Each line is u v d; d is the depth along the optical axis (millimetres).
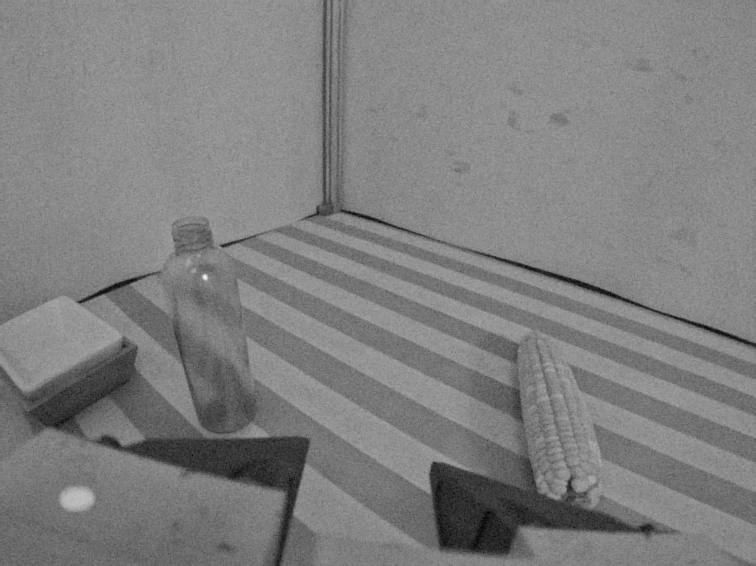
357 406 322
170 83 438
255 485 66
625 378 363
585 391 347
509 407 328
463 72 511
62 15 321
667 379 362
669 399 338
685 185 412
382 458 280
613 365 380
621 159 452
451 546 95
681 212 424
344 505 246
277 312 434
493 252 590
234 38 479
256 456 86
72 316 333
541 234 542
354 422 308
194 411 304
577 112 458
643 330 436
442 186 594
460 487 97
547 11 428
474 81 508
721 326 440
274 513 56
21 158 334
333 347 387
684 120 392
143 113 419
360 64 607
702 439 296
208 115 497
